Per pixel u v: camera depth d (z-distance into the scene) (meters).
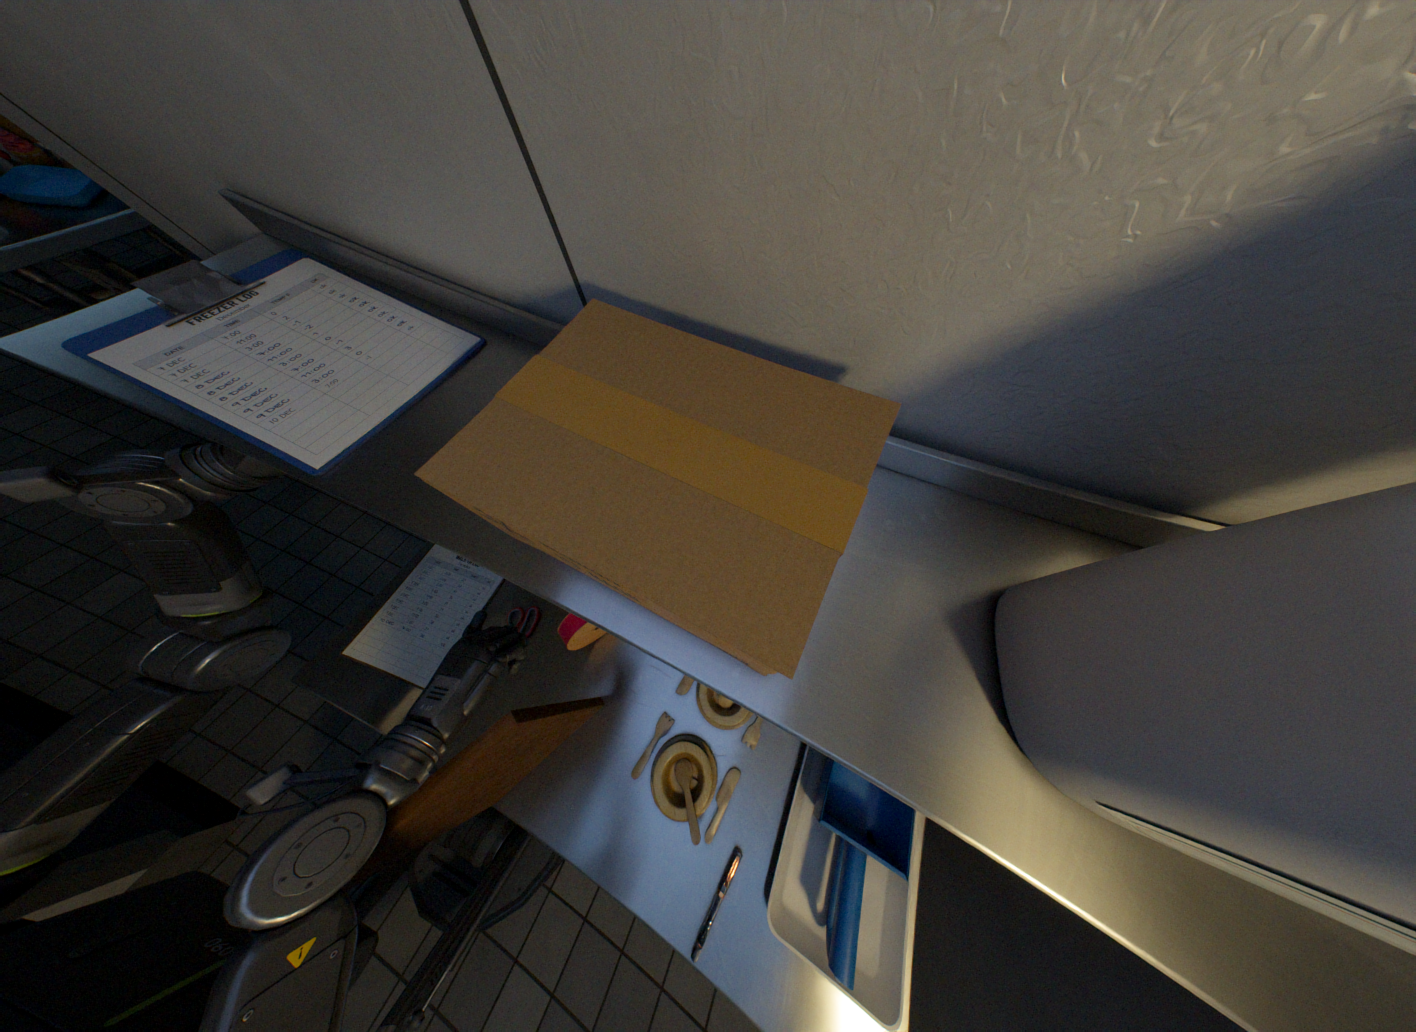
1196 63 0.152
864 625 0.288
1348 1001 0.217
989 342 0.238
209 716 1.616
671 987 1.220
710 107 0.207
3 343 0.443
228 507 2.031
